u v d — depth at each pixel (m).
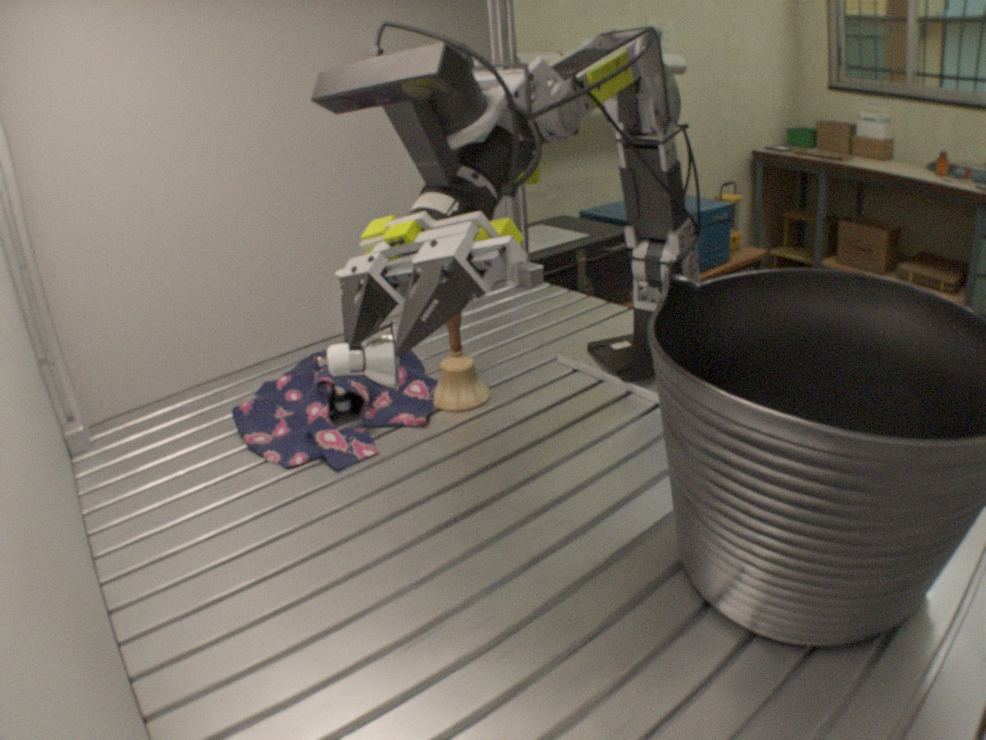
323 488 0.722
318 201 1.031
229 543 0.625
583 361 0.936
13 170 0.666
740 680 0.435
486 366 0.975
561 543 0.614
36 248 0.747
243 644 0.498
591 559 0.583
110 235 0.820
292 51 0.914
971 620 0.435
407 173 1.125
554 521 0.638
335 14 0.936
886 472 0.333
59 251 0.772
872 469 0.336
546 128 0.539
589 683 0.453
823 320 0.609
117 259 0.838
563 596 0.553
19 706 0.196
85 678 0.308
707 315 0.599
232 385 0.977
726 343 0.614
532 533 0.624
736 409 0.378
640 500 0.657
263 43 0.878
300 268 1.047
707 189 3.230
